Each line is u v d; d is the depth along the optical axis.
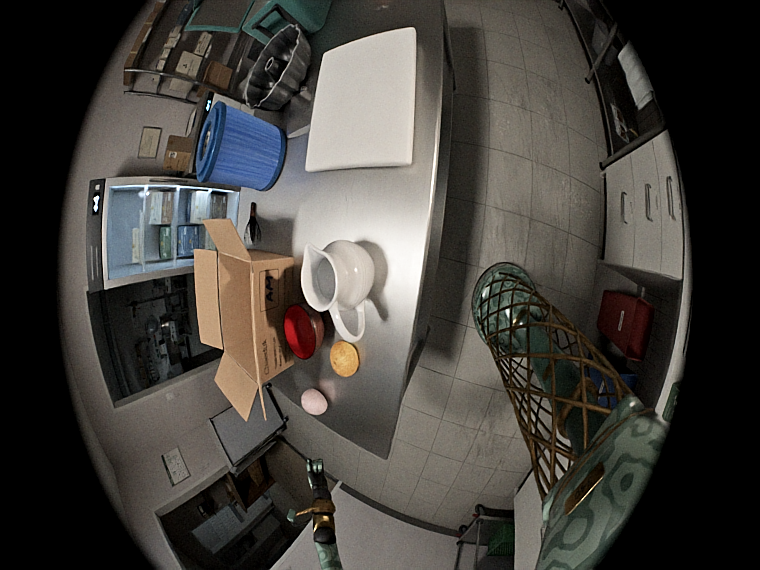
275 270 0.462
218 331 0.510
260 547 2.385
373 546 1.146
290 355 0.546
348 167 0.400
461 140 1.040
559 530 0.057
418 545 1.153
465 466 1.197
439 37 0.298
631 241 0.350
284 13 0.320
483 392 1.121
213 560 1.011
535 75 0.721
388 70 0.326
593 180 0.654
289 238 0.519
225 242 0.408
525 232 0.942
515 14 0.628
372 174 0.404
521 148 0.883
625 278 0.564
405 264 0.394
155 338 3.131
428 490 1.349
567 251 0.820
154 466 0.725
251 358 0.525
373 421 0.464
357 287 0.331
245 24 0.314
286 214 0.518
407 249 0.390
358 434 0.490
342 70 0.368
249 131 0.378
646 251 0.228
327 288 0.397
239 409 0.419
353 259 0.328
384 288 0.418
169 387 1.286
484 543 0.976
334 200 0.448
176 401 1.362
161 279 2.824
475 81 0.931
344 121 0.379
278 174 0.510
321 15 0.382
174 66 0.674
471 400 1.159
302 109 0.437
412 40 0.295
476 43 0.860
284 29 0.366
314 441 1.858
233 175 0.400
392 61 0.319
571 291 0.823
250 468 2.171
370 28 0.358
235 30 0.314
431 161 0.352
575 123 0.649
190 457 1.210
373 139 0.358
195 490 0.948
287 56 0.469
